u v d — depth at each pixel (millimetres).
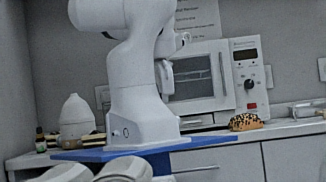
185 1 3096
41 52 3127
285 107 3071
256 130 2505
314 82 3078
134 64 2001
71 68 3122
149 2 2003
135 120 1942
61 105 3126
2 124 2596
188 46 2734
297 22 3078
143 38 2007
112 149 1982
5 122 2636
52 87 3127
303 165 2508
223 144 2510
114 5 1997
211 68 2730
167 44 2466
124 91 2001
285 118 2977
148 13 2004
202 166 2523
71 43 3121
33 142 3000
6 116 2658
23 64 2997
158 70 2474
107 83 3116
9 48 2814
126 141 1977
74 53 3121
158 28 2033
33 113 3060
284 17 3081
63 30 3122
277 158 2512
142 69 2008
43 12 3125
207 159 2522
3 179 2526
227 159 2519
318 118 2717
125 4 1999
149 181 1284
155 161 2016
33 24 3127
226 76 2729
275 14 3082
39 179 1194
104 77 3117
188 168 2526
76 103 2700
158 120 1941
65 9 3121
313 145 2506
